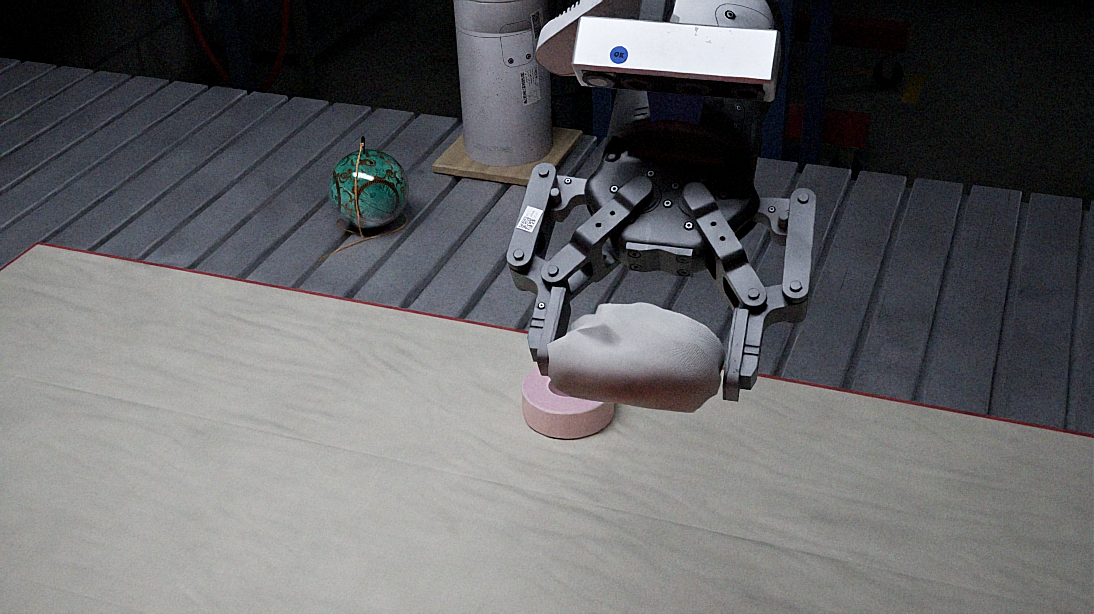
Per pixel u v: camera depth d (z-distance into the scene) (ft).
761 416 3.227
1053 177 10.095
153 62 11.630
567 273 1.989
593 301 3.700
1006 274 3.748
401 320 3.645
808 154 9.489
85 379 3.456
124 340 3.606
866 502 2.951
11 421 3.312
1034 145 10.566
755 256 3.909
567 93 8.603
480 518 2.947
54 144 4.693
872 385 3.324
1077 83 11.553
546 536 2.891
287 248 4.011
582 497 2.996
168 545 2.908
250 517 2.977
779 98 7.925
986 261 3.812
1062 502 2.931
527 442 3.171
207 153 4.592
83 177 4.464
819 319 3.585
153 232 4.123
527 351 3.497
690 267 2.014
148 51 11.540
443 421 3.252
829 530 2.878
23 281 3.891
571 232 4.037
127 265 3.950
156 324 3.669
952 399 3.264
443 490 3.032
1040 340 3.467
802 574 2.768
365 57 12.634
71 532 2.956
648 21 1.908
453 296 3.747
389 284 3.814
